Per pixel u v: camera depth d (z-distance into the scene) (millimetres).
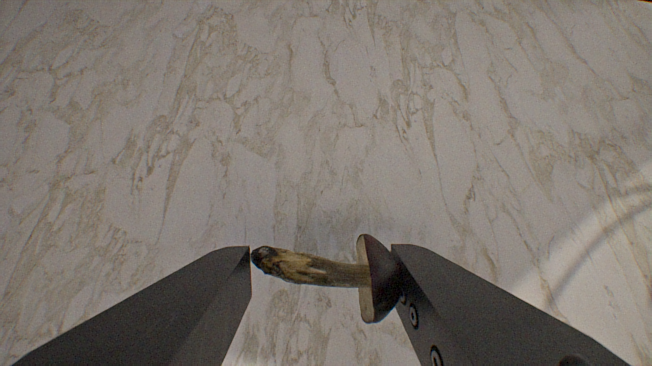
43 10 297
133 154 232
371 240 99
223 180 227
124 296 188
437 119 266
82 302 185
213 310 76
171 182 224
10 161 224
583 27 338
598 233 227
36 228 203
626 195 243
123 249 200
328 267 102
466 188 237
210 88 266
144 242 203
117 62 273
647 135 273
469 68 298
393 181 236
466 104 276
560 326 66
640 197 243
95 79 263
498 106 278
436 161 247
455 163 247
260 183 228
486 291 81
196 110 255
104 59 274
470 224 224
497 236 221
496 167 248
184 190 222
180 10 310
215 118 252
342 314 191
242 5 319
